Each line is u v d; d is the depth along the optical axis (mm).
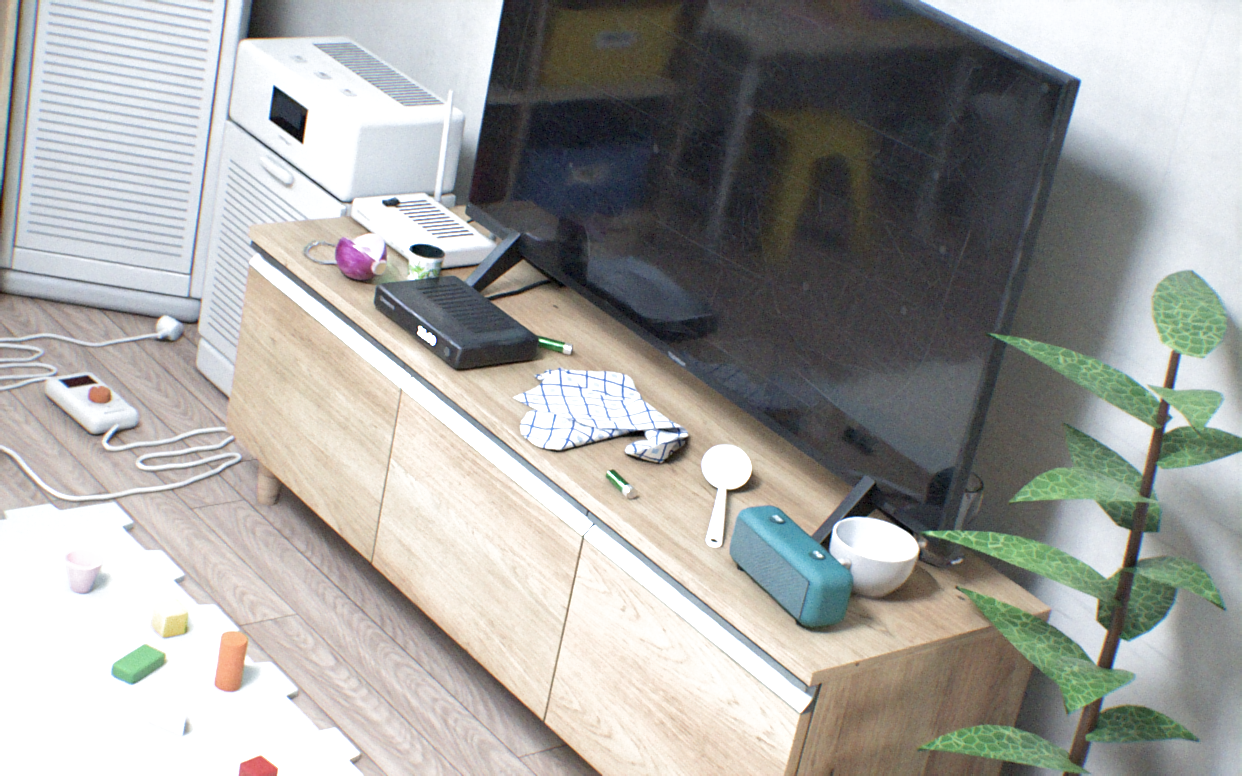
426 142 3540
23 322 3947
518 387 3088
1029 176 2595
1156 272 2748
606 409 3068
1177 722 2669
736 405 3012
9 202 3948
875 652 2657
